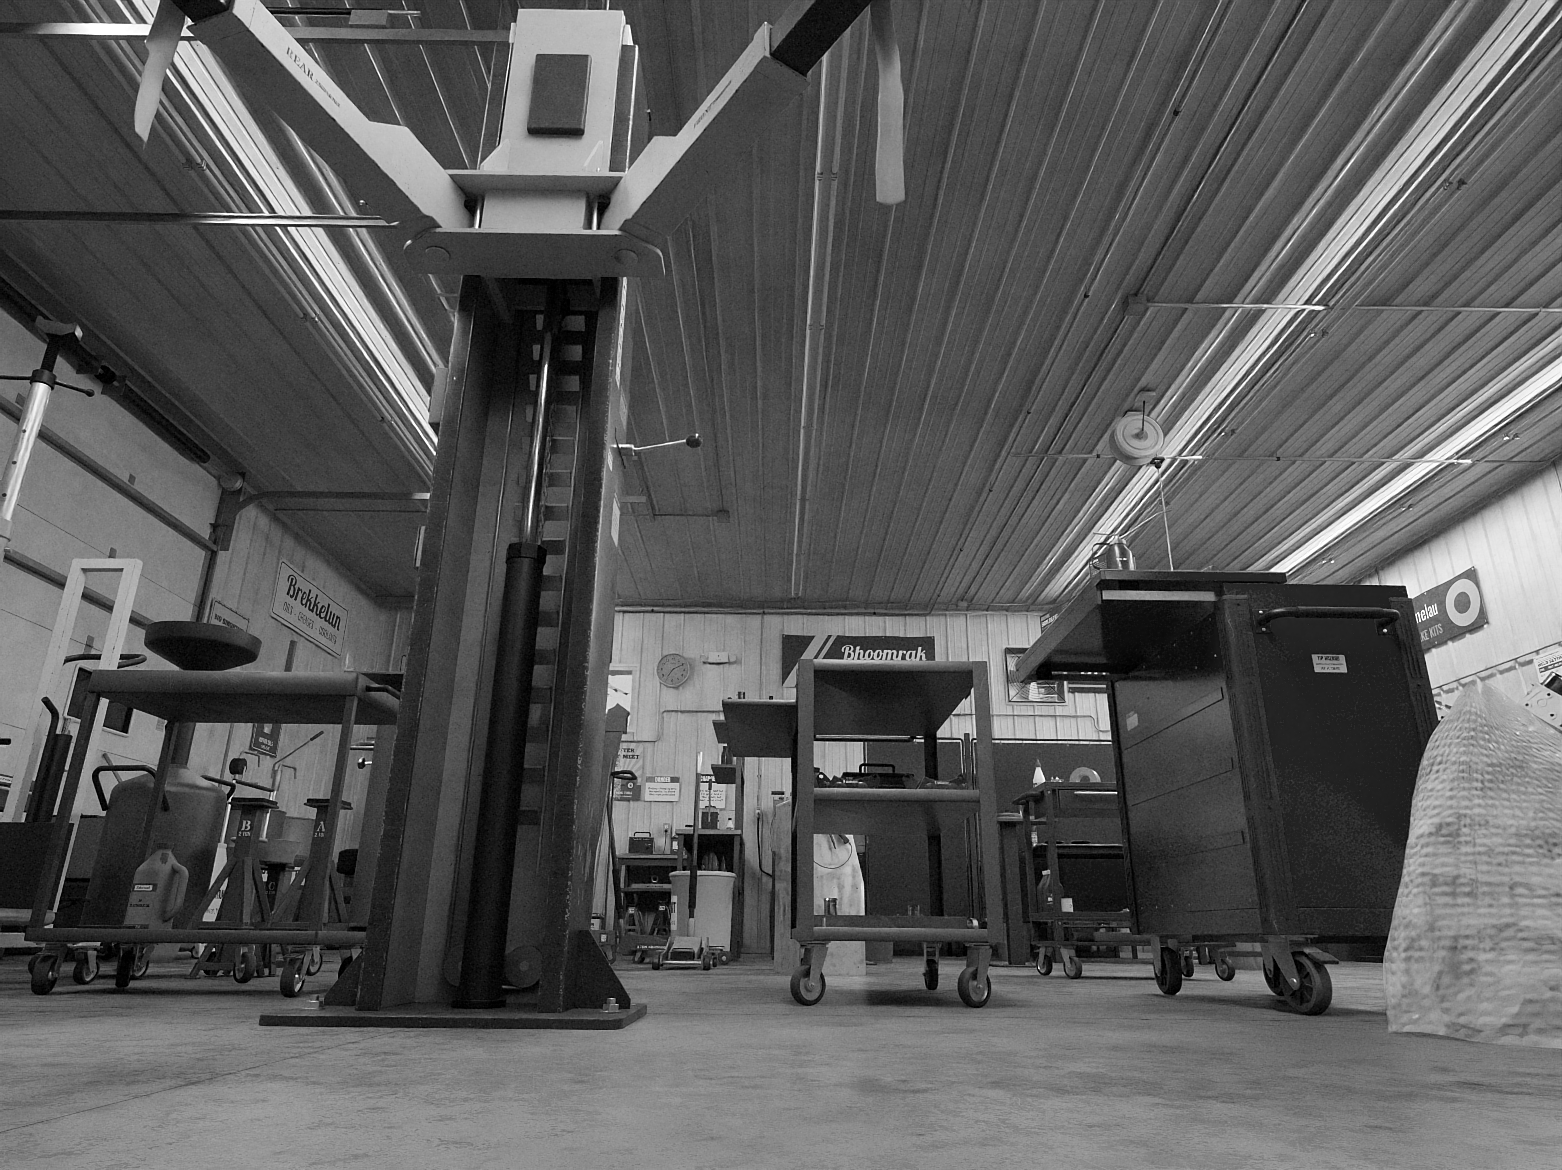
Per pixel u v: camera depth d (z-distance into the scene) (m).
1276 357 6.157
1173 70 4.136
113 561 3.563
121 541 6.451
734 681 10.689
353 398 6.761
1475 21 3.897
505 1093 1.108
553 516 2.612
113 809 3.703
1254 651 2.696
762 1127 0.929
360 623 10.323
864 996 2.973
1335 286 5.488
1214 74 4.153
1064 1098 1.119
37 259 5.390
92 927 2.713
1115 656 3.593
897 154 1.698
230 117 4.432
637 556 9.534
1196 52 4.049
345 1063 1.342
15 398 5.539
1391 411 6.773
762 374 6.412
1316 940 2.593
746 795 10.273
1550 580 7.376
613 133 2.754
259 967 3.700
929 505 8.332
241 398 6.778
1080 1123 0.968
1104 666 3.727
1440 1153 0.850
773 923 9.268
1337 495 8.057
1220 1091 1.184
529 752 2.406
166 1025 1.838
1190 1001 2.915
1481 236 5.087
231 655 4.040
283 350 6.209
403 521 8.782
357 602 10.273
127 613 3.518
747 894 9.940
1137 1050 1.611
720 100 2.051
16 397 5.546
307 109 2.052
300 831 7.829
